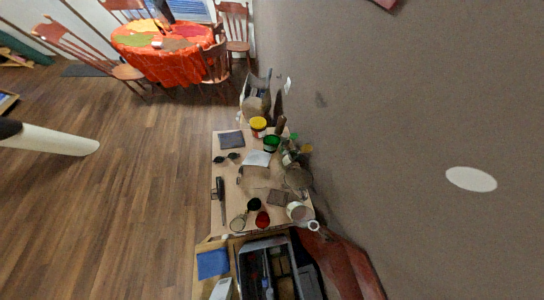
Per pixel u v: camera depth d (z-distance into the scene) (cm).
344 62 30.5
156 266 99.6
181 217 116.3
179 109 175.1
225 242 50.1
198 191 127.9
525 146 11.5
